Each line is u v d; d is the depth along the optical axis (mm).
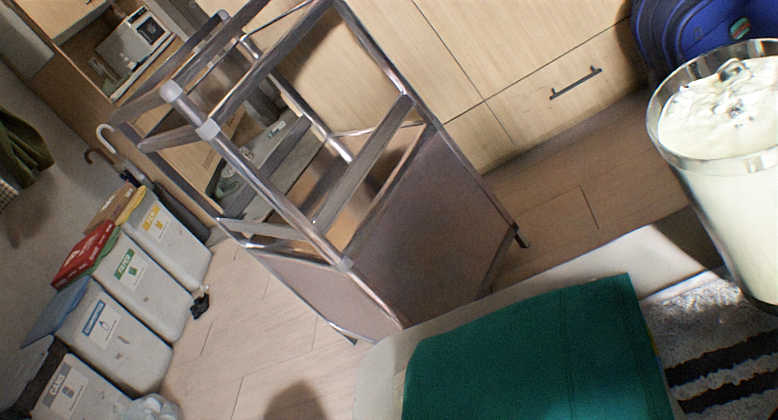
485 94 1565
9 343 2005
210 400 1803
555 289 365
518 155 1720
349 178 1088
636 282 339
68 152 2753
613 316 319
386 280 1115
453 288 1228
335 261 1043
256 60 1051
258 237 1383
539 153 1655
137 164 2916
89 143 2880
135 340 2104
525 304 369
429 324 440
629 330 305
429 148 1223
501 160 1738
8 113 2383
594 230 1287
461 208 1267
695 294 299
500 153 1666
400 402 379
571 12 1403
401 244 1148
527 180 1600
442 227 1224
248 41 1320
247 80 972
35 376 1680
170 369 2147
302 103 1535
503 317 373
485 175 1760
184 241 2627
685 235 338
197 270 2601
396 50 1525
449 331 407
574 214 1372
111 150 2735
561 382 302
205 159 3104
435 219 1214
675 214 356
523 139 1630
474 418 322
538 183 1557
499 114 1594
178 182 1304
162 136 1110
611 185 1355
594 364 300
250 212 2881
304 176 1482
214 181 3636
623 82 1489
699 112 235
